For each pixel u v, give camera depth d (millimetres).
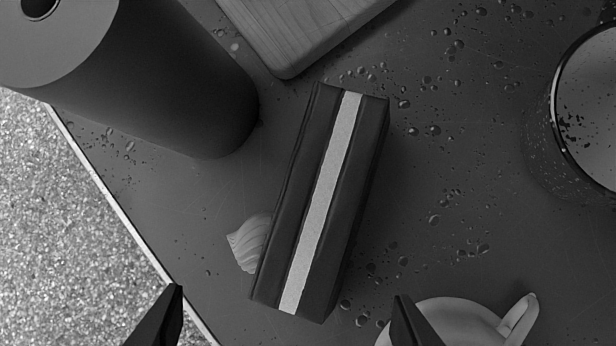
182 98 224
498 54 302
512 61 300
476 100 301
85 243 1324
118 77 177
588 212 280
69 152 1369
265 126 324
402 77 312
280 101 325
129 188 337
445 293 290
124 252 1299
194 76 224
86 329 1292
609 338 269
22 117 1416
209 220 323
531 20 301
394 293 296
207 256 320
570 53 216
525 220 287
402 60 313
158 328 163
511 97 297
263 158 322
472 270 289
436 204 298
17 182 1391
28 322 1328
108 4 160
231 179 324
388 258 299
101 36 159
